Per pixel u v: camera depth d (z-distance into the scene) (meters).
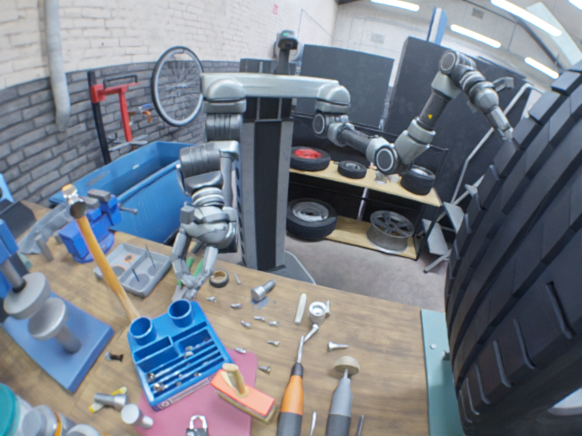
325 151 2.223
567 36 3.633
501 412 0.145
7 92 0.411
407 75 1.686
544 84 5.623
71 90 0.755
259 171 1.056
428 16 5.347
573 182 0.108
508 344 0.131
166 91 1.508
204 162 0.401
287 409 0.351
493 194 0.191
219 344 0.410
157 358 0.334
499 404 0.142
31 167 0.677
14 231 0.467
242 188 1.058
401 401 0.421
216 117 0.659
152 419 0.302
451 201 2.257
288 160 1.110
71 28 0.566
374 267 2.092
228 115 0.672
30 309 0.204
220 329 0.477
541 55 5.101
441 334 0.549
